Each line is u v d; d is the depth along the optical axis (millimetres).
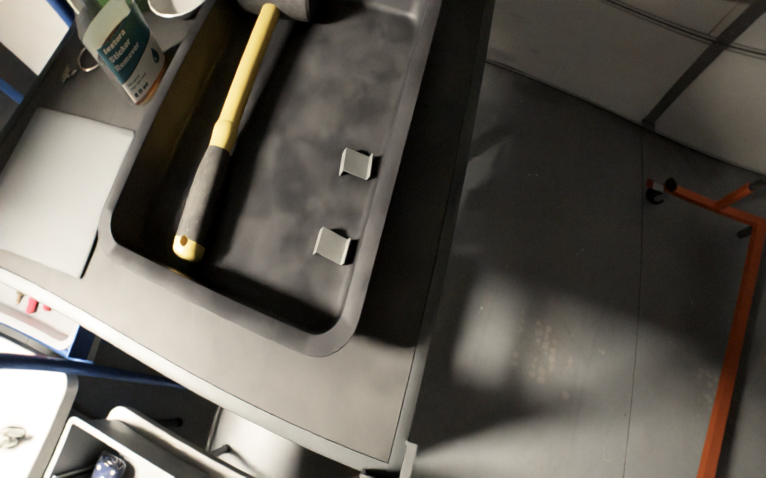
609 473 1359
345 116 420
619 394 1450
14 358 566
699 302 1562
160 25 471
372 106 424
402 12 462
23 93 1883
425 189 400
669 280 1594
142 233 376
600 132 1818
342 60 443
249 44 412
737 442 1387
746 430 1400
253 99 427
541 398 1453
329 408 338
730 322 1534
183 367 345
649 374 1471
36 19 718
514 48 1777
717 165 1780
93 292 364
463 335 1529
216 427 1411
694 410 1424
